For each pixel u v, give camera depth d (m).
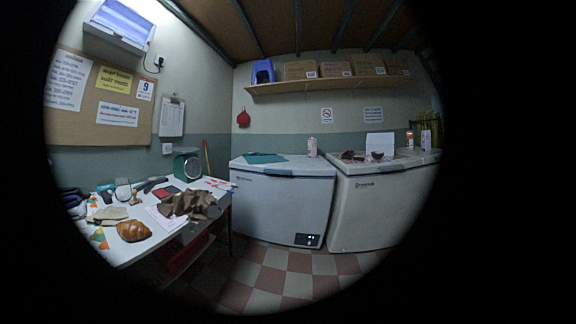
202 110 1.164
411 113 0.697
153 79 0.664
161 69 0.728
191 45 1.000
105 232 0.134
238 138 1.653
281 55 1.556
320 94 1.280
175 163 0.713
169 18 0.723
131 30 0.468
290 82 1.139
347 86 1.081
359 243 0.384
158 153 0.688
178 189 0.552
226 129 1.593
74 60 0.214
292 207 0.711
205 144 1.132
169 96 0.791
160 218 0.299
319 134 1.228
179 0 0.691
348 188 0.548
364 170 0.520
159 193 0.454
